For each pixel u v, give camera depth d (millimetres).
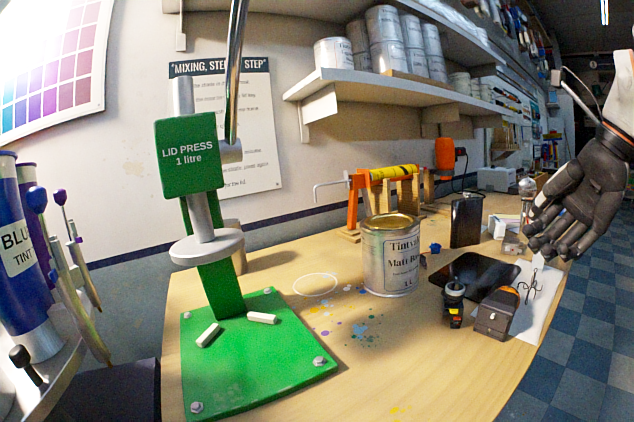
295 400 221
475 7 1005
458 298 293
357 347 303
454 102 842
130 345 514
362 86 599
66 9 228
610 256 1491
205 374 239
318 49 566
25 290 127
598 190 193
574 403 529
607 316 893
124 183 479
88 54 329
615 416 315
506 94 1310
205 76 539
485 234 620
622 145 140
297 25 642
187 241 253
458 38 798
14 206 127
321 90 593
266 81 633
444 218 807
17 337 99
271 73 639
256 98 630
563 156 2601
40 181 325
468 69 1179
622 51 100
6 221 111
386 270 398
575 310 1100
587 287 1255
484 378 207
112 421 242
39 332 132
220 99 576
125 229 495
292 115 702
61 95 313
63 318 171
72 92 332
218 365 257
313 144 757
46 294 166
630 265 1214
